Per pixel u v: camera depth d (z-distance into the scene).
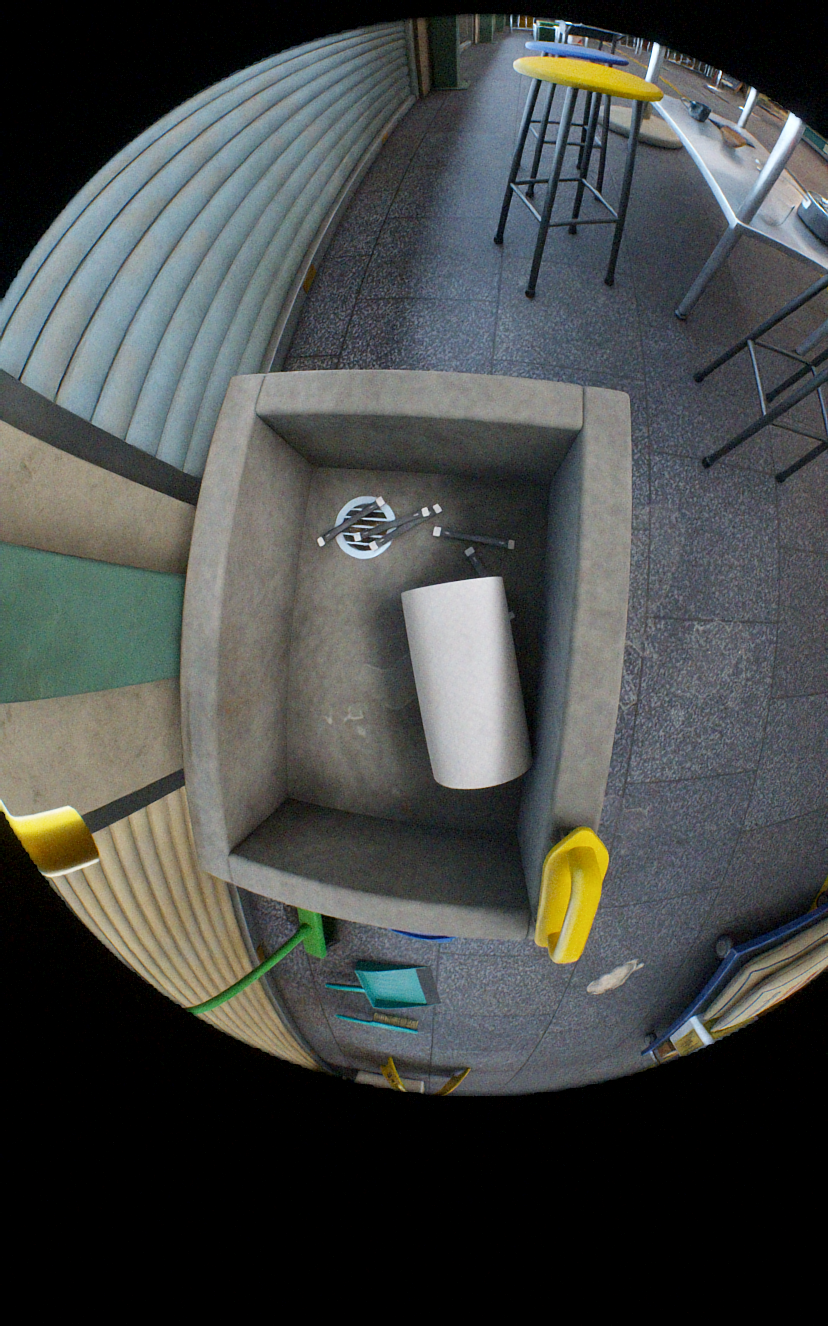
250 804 0.404
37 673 0.199
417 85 1.097
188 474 0.651
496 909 0.329
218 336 0.680
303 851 0.386
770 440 0.941
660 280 1.007
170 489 0.603
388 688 0.541
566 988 0.729
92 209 0.190
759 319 0.999
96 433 0.398
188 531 0.643
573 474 0.416
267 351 0.902
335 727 0.533
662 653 0.870
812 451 0.755
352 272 1.003
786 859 0.779
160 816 0.539
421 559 0.564
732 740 0.840
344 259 1.011
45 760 0.255
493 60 1.408
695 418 0.944
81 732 0.349
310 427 0.432
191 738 0.347
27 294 0.161
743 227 0.578
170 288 0.486
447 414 0.393
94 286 0.305
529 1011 0.710
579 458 0.393
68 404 0.344
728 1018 0.349
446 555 0.564
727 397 0.955
